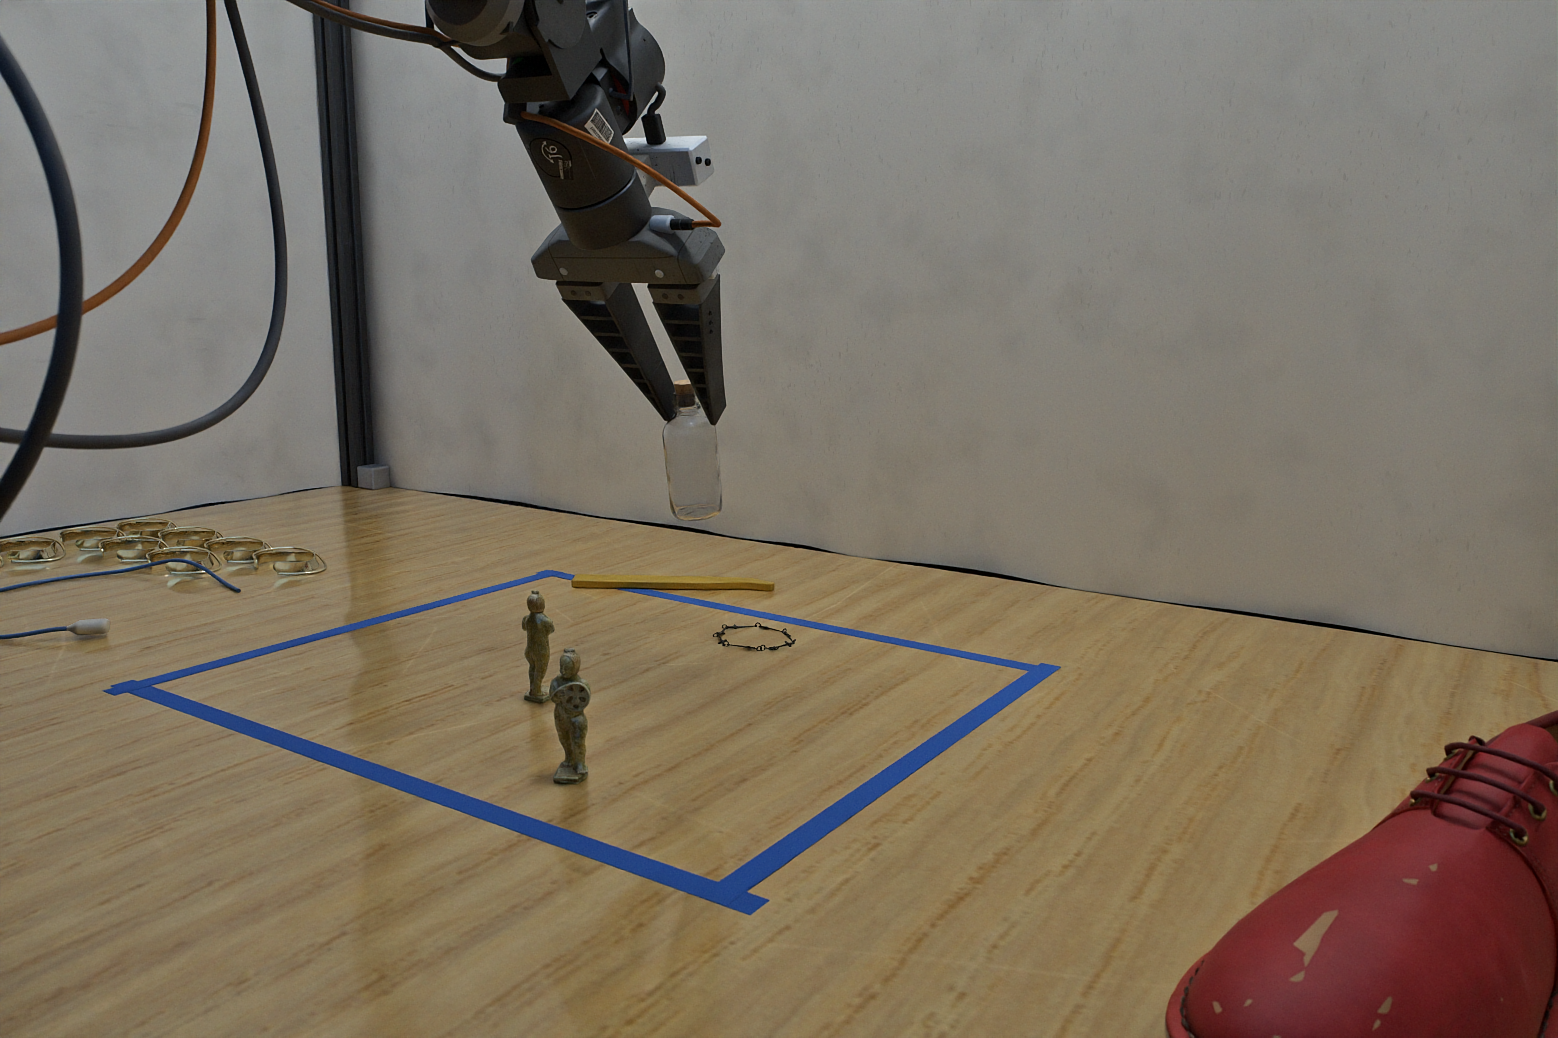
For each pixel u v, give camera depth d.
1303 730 0.697
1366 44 0.847
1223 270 0.917
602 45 0.692
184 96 1.277
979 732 0.687
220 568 1.047
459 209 1.360
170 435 0.421
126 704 0.715
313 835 0.550
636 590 0.995
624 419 1.273
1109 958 0.457
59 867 0.517
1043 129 0.983
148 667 0.783
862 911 0.489
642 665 0.800
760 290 1.150
